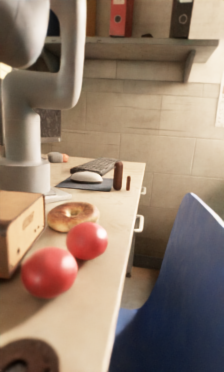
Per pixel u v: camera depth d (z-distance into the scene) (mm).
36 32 256
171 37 1070
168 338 416
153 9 1238
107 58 1308
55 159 1128
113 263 324
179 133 1371
